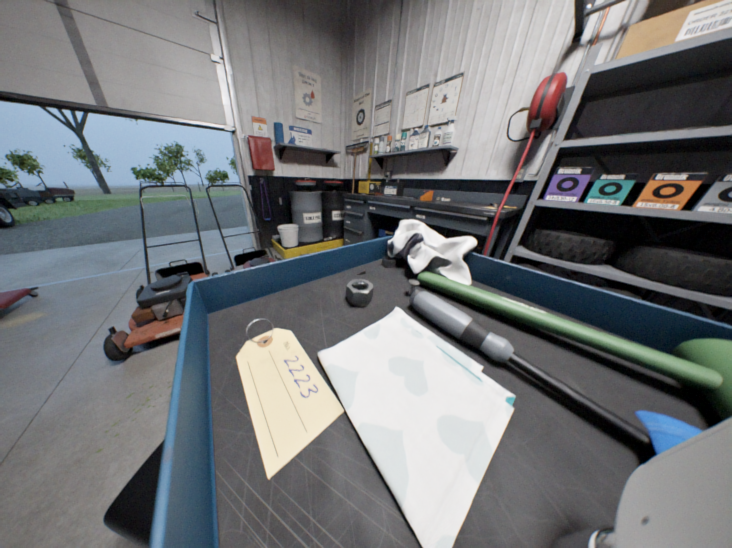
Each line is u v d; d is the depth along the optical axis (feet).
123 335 3.067
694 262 2.235
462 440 0.373
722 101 2.357
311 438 0.380
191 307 0.552
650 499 0.179
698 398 0.450
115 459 1.945
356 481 0.322
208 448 0.351
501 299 0.746
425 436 0.377
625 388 0.480
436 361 0.553
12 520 1.498
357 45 7.382
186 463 0.260
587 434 0.385
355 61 7.663
